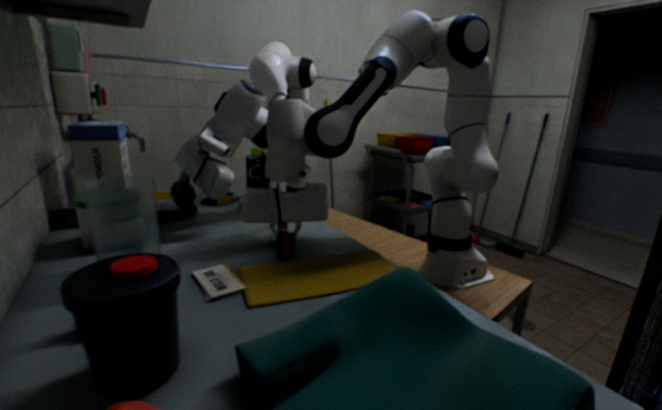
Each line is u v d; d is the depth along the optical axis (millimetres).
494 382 302
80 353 402
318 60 2228
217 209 1006
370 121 2583
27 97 715
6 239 507
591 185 3797
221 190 790
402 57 727
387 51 716
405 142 2245
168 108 1819
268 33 2009
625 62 3387
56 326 448
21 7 679
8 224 523
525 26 2934
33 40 817
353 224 1448
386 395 351
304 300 548
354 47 2349
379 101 2582
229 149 792
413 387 354
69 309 305
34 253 635
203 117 1929
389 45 724
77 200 653
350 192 2652
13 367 372
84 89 1019
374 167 2721
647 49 3220
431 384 350
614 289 2496
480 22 720
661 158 3224
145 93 1743
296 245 769
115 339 318
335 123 648
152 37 1698
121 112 1706
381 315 439
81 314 301
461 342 382
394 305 443
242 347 371
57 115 1024
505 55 3125
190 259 672
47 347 408
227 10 1855
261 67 990
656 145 3256
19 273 542
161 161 1867
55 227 799
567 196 4031
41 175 759
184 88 1837
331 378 375
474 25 714
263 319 493
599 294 2415
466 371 334
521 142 3095
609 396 373
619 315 2151
